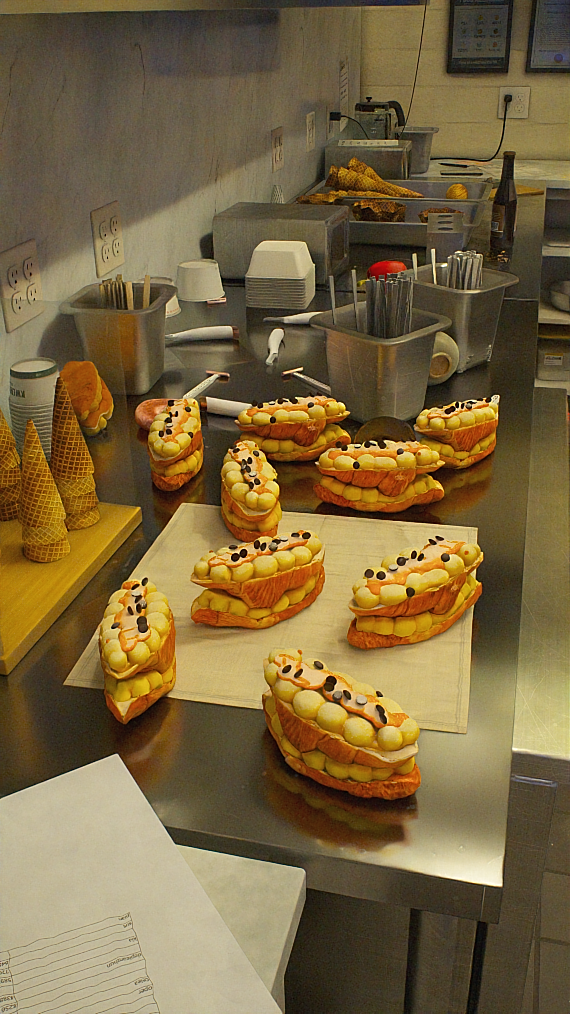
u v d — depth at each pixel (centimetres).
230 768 78.3
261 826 72.7
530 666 98.8
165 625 84.4
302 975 110.6
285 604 95.4
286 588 94.3
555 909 173.3
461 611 94.5
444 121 380.5
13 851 70.7
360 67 379.0
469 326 155.7
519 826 92.2
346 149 311.7
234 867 69.3
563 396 166.1
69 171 152.6
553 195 341.0
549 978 161.0
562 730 90.1
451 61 368.0
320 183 295.6
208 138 214.5
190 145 204.0
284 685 76.1
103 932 64.3
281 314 193.1
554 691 95.2
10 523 112.2
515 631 94.7
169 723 83.4
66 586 99.7
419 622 91.4
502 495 120.8
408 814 73.5
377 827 72.4
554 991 158.9
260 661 90.9
